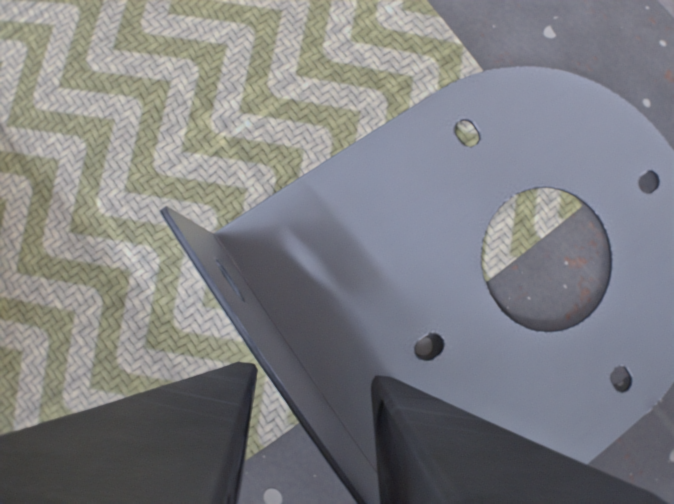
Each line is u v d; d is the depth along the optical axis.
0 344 0.112
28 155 0.117
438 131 0.122
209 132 0.120
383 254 0.119
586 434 0.121
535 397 0.120
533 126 0.124
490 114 0.123
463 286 0.120
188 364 0.115
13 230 0.115
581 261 0.126
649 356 0.123
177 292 0.117
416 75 0.125
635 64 0.132
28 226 0.115
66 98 0.119
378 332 0.117
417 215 0.120
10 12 0.119
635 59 0.132
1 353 0.112
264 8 0.124
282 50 0.123
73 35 0.120
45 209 0.116
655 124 0.131
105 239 0.116
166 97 0.120
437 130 0.122
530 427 0.119
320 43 0.124
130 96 0.120
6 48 0.118
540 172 0.123
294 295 0.116
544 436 0.120
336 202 0.118
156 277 0.117
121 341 0.115
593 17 0.133
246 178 0.120
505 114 0.123
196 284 0.117
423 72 0.125
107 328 0.115
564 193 0.125
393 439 0.075
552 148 0.124
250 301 0.100
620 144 0.126
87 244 0.116
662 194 0.126
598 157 0.125
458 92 0.123
